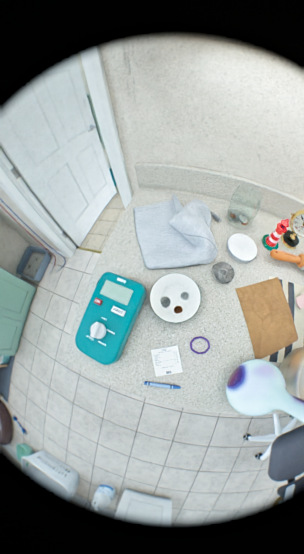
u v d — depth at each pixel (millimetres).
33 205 806
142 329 331
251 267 387
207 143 328
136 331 329
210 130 289
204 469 702
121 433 848
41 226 963
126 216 454
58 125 631
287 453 431
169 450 798
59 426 802
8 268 1175
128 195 566
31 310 1226
